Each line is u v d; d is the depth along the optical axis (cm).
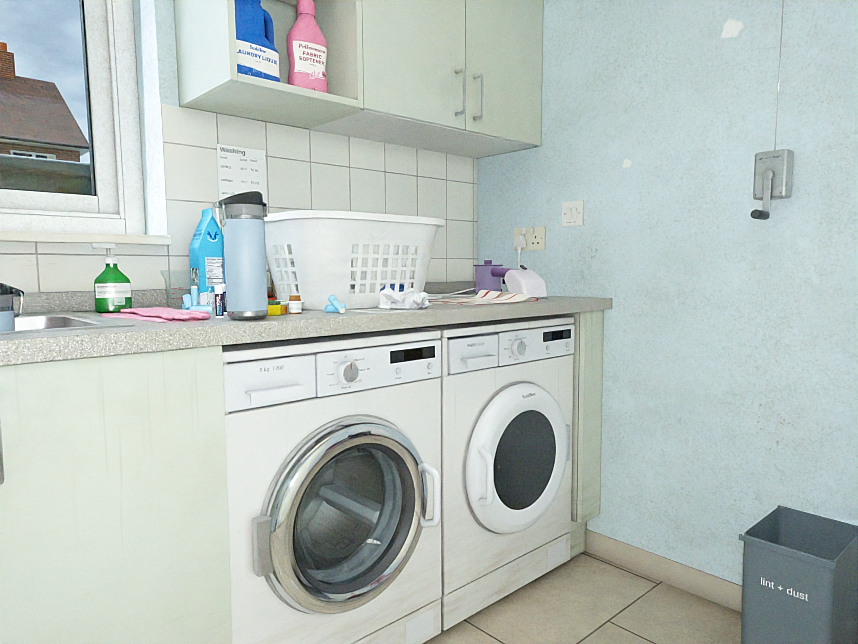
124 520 105.0
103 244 143.7
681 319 185.7
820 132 156.0
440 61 183.3
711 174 176.3
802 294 161.3
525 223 227.3
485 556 176.2
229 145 173.2
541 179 220.6
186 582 113.1
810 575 138.0
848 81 151.1
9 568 94.2
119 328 106.0
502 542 181.1
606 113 199.7
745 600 149.0
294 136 186.8
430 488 159.3
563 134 212.4
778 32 161.6
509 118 206.2
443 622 166.7
